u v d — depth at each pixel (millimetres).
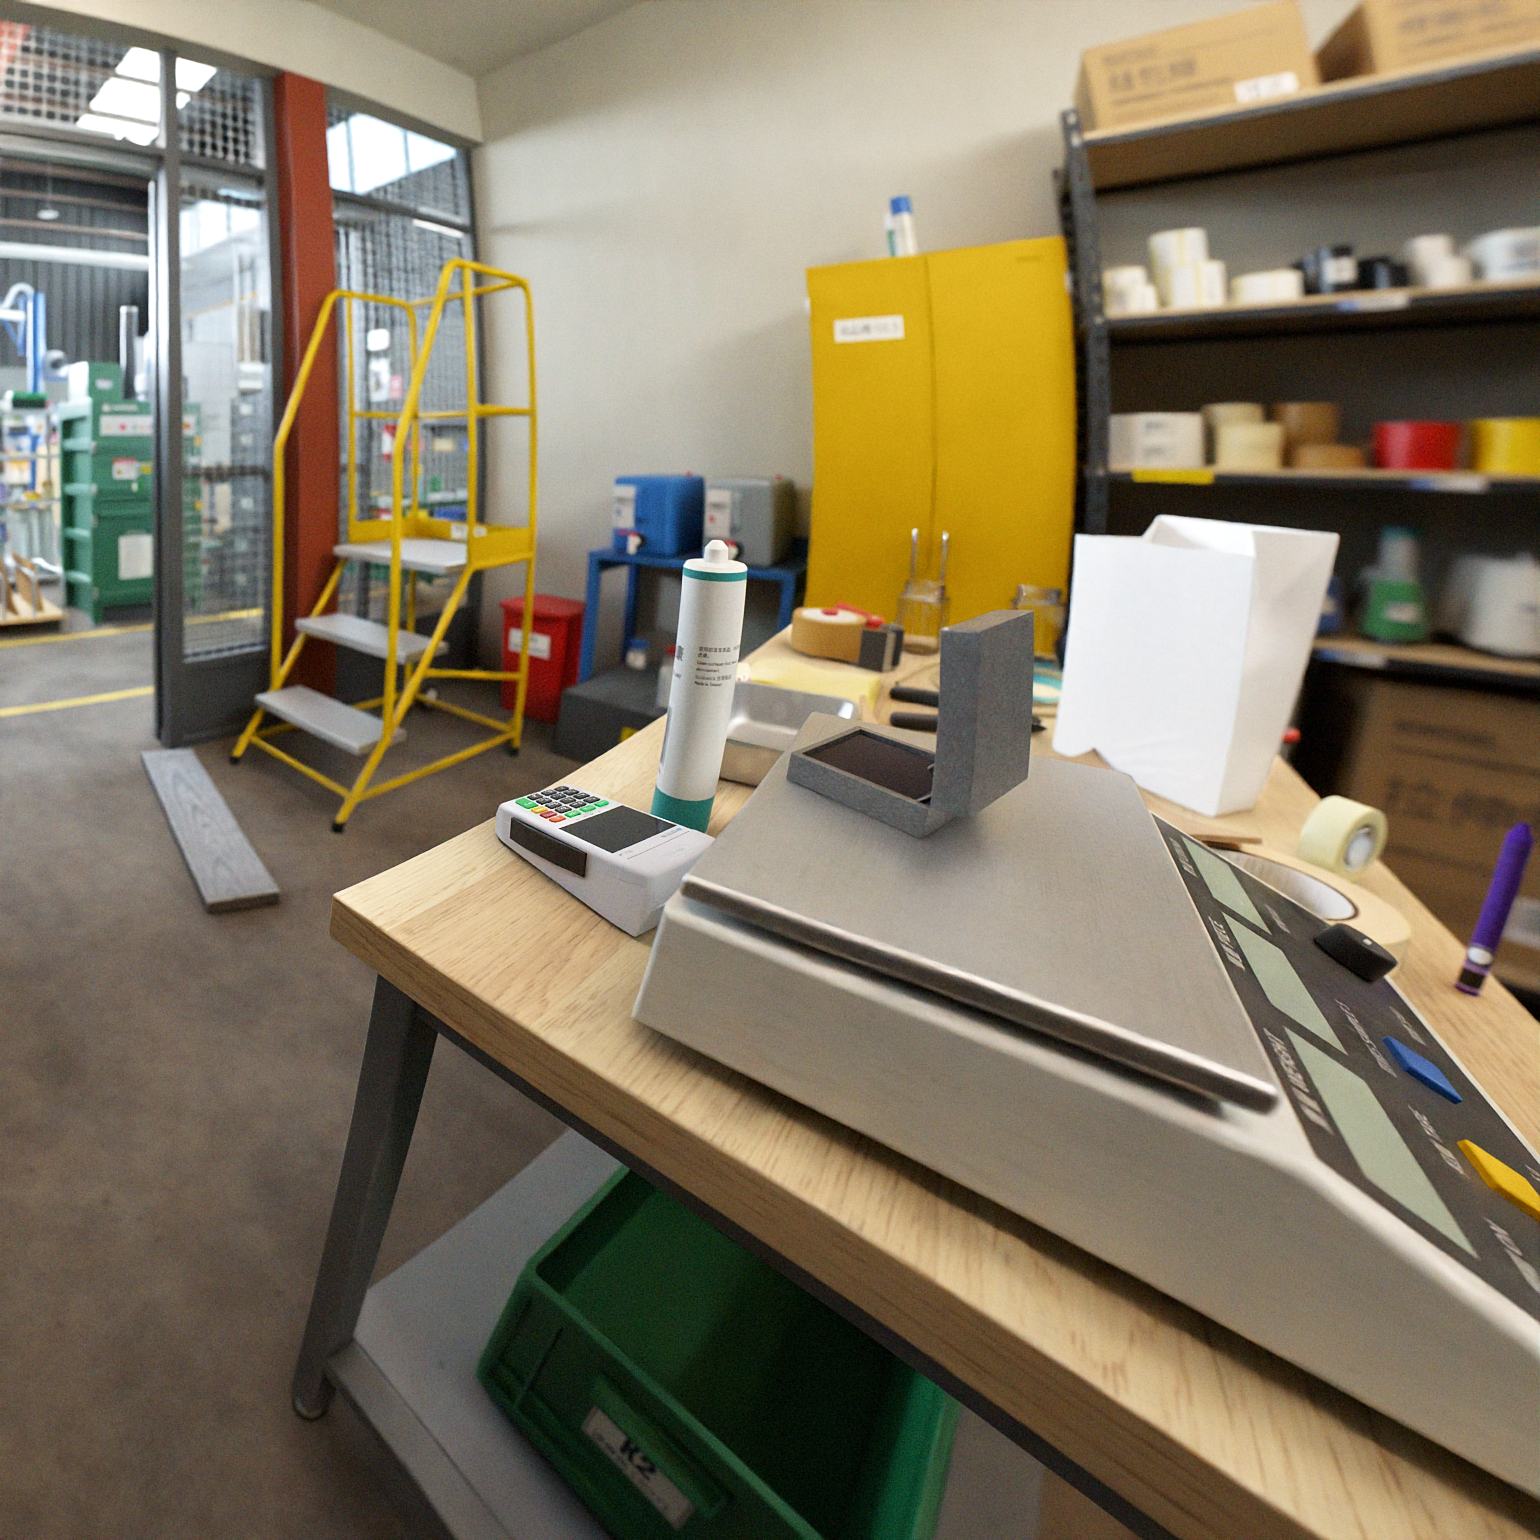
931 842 199
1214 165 689
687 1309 341
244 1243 645
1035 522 989
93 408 4343
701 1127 178
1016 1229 90
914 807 211
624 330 2517
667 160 2247
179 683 2468
